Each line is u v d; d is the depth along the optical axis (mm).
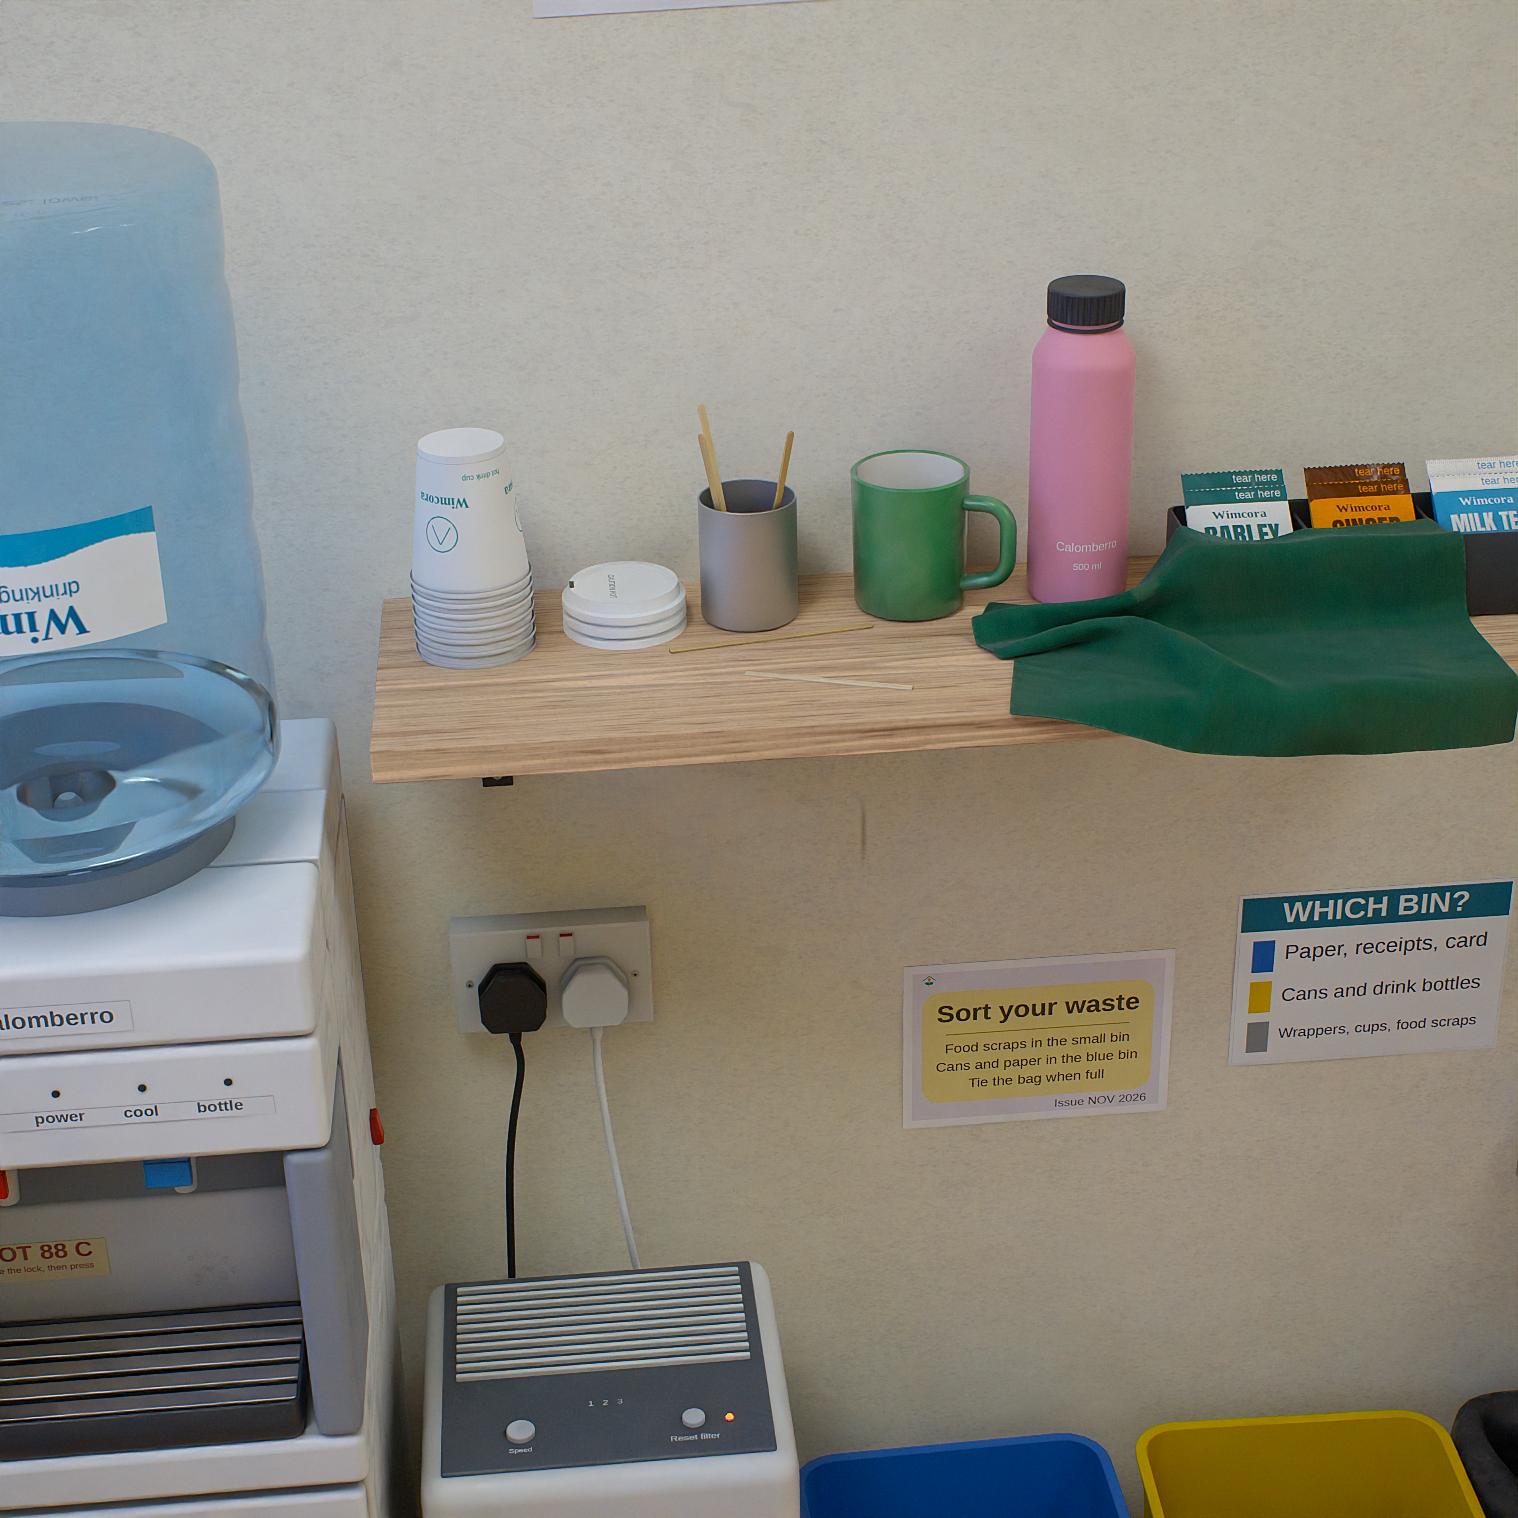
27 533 1415
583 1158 2048
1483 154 1755
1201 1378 2204
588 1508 1790
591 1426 1824
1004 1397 2193
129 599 1457
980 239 1749
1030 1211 2110
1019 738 1648
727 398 1782
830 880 1957
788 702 1658
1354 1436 2162
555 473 1795
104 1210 1712
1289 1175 2118
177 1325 1733
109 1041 1529
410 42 1658
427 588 1699
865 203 1731
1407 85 1730
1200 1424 2152
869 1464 2129
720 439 1795
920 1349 2162
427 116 1680
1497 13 1714
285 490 1783
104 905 1562
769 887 1955
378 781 1620
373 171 1692
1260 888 1995
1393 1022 2059
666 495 1810
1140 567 1842
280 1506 1694
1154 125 1726
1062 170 1734
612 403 1777
